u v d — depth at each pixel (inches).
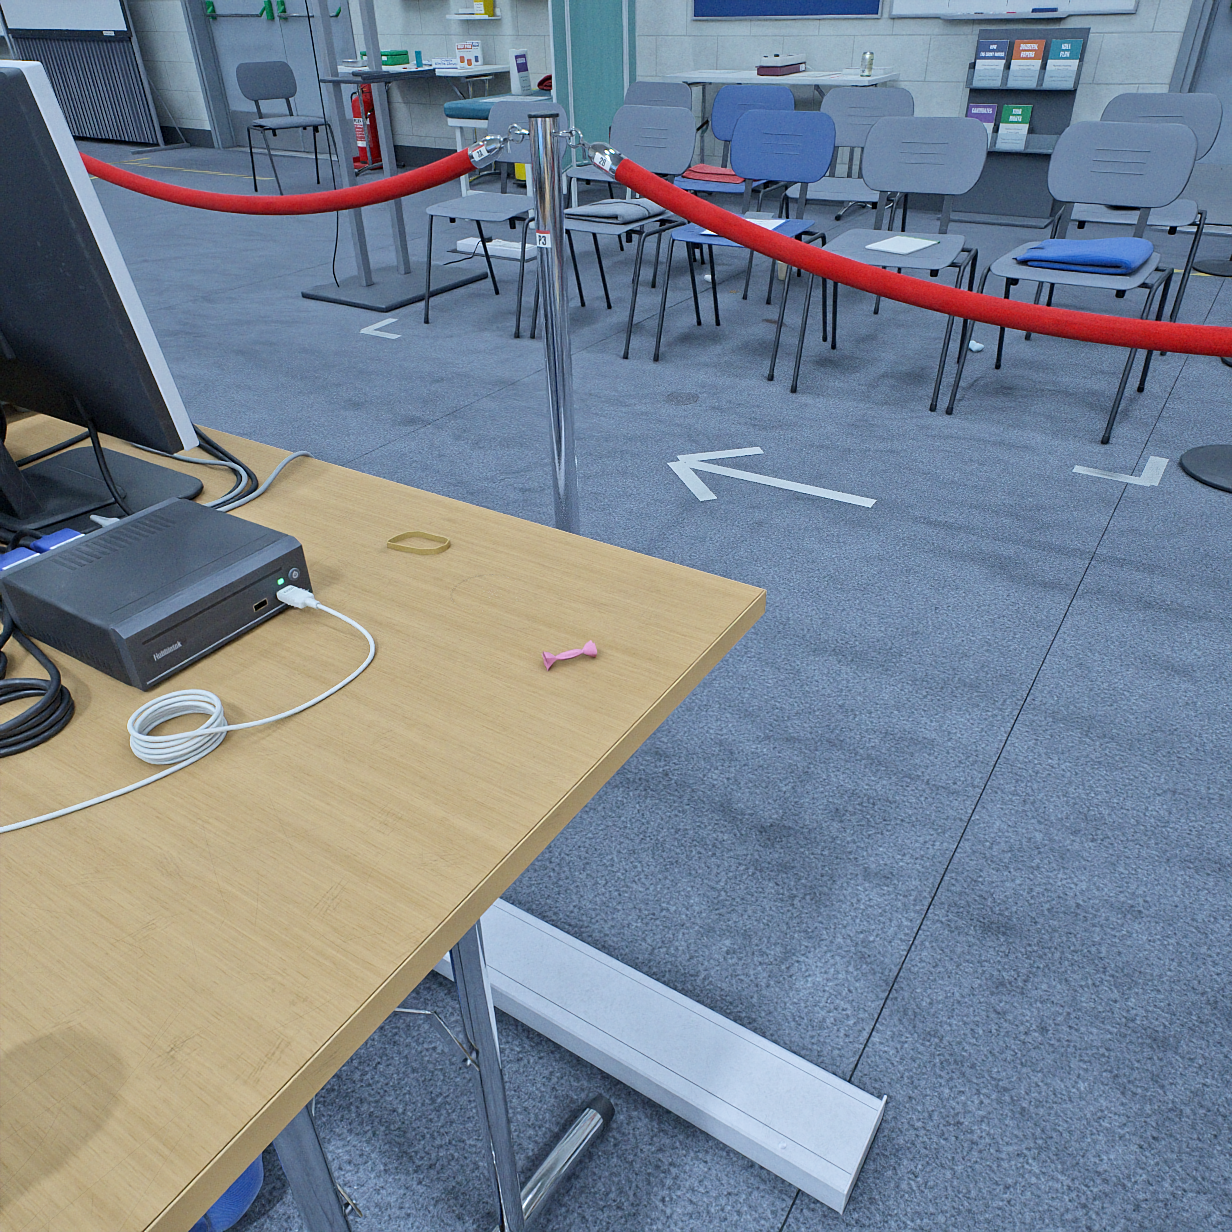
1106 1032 50.26
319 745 26.57
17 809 24.74
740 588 33.08
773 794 65.39
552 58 199.79
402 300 169.74
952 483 105.54
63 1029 19.43
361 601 32.88
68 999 20.01
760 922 56.47
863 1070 48.71
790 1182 44.22
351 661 29.91
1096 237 203.05
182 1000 19.91
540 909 57.60
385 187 70.36
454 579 33.99
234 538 32.02
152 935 21.31
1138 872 59.14
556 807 24.40
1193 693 73.74
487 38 273.14
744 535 96.54
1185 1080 48.05
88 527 36.97
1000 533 95.73
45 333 32.85
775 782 66.38
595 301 170.83
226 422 125.24
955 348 144.40
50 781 25.60
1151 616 82.72
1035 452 111.96
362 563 35.09
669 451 114.59
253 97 262.09
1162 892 57.82
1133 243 111.44
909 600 85.68
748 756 68.68
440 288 176.63
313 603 31.15
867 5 218.24
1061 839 61.49
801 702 73.75
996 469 108.31
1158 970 53.32
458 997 32.00
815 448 114.39
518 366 141.91
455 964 30.88
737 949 54.92
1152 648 78.78
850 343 147.63
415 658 29.97
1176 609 83.55
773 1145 43.90
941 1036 50.20
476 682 28.86
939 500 102.14
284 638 31.07
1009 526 96.92
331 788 25.11
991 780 66.14
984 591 86.68
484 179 284.71
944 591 86.82
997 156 215.72
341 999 19.83
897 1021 50.95
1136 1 192.93
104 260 31.06
